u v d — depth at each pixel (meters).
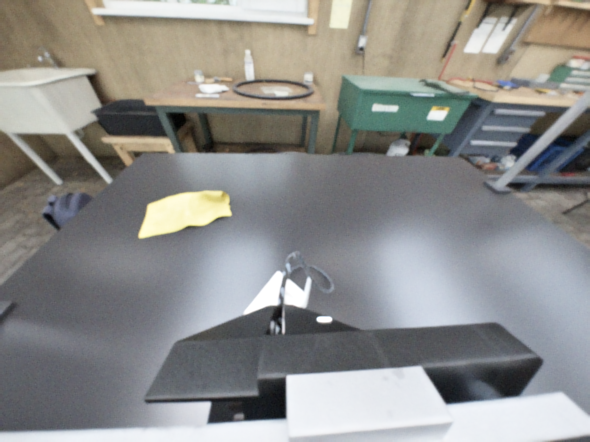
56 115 1.299
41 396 0.247
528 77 1.715
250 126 1.960
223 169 0.675
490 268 0.424
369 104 1.214
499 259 0.443
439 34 1.483
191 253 0.420
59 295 0.342
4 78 1.368
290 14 1.427
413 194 0.615
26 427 0.226
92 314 0.323
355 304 0.355
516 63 1.635
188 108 1.180
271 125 1.962
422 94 1.139
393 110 1.245
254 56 1.547
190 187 0.592
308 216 0.521
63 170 1.910
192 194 0.550
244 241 0.450
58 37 1.404
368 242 0.464
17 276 0.363
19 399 0.243
